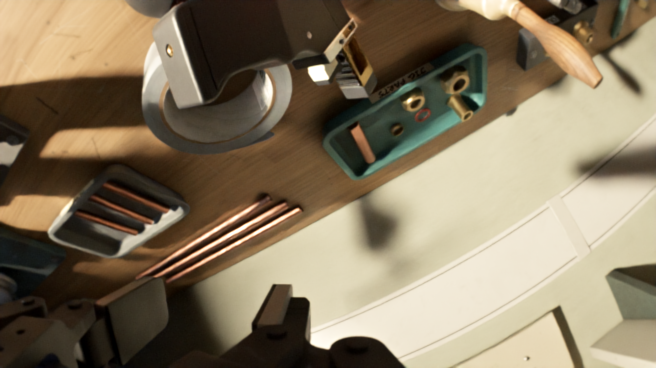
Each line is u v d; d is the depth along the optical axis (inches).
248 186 15.55
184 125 9.35
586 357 10.98
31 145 8.39
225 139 9.79
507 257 14.26
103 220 12.91
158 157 11.72
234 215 17.03
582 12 10.18
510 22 11.16
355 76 8.83
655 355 5.35
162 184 13.12
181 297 24.78
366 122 14.17
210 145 9.76
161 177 12.73
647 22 13.27
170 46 5.02
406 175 20.14
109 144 10.14
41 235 12.41
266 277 21.99
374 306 16.65
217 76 5.30
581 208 12.90
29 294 15.87
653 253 10.48
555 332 11.81
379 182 19.97
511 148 17.41
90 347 2.73
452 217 17.88
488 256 14.78
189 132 9.35
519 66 14.19
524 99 17.40
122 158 10.96
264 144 13.40
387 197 20.21
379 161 16.69
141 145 10.86
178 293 25.08
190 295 24.43
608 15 11.79
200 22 4.83
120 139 10.19
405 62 11.86
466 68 12.97
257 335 2.65
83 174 10.69
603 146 14.15
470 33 11.29
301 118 12.83
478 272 14.75
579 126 15.38
